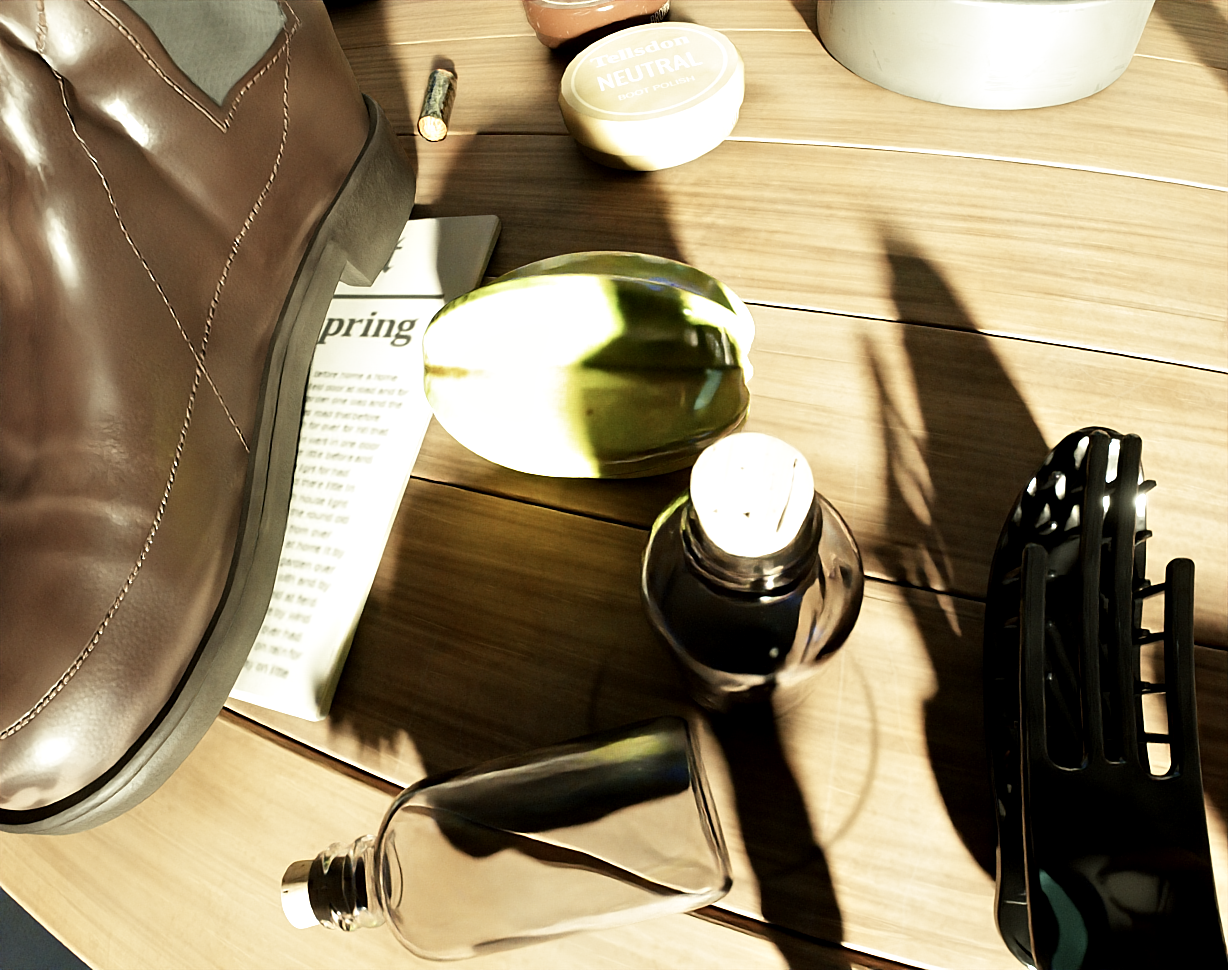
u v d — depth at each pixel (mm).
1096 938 97
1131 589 129
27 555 151
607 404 161
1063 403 183
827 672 162
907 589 168
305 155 209
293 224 213
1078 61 223
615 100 252
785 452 81
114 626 154
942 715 152
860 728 155
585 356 166
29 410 161
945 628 161
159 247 170
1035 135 237
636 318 155
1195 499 162
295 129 201
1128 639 126
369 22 394
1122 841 109
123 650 154
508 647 182
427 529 205
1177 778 112
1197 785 111
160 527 165
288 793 173
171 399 172
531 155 287
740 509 79
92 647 150
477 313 164
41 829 145
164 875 167
